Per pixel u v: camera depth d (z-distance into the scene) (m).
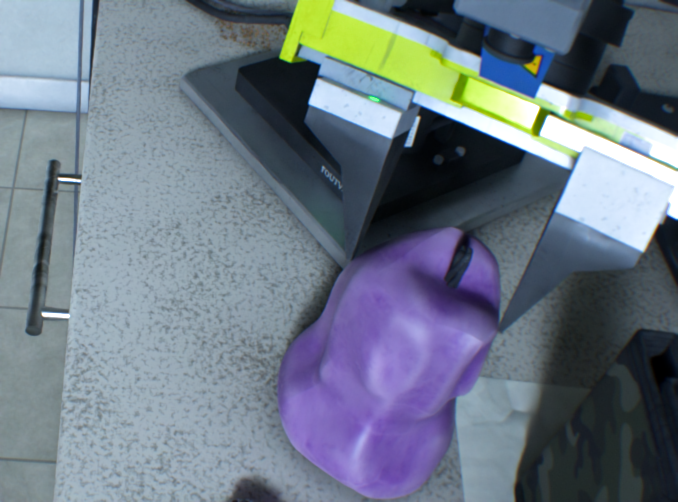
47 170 0.675
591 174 0.318
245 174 0.557
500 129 0.345
